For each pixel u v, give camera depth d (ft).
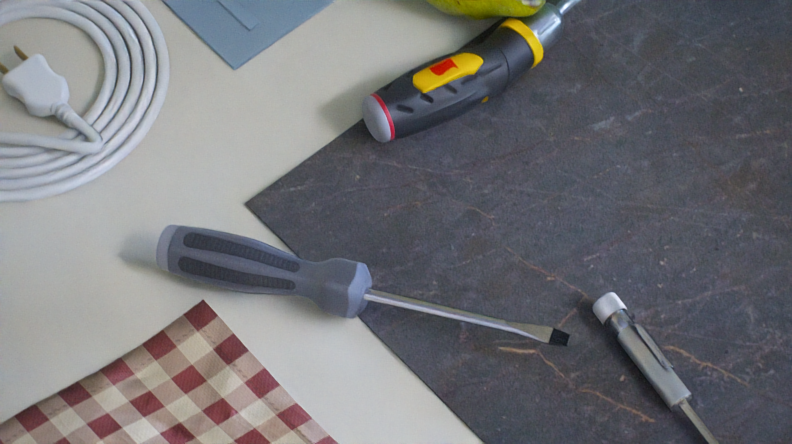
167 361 3.106
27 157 3.314
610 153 3.282
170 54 3.446
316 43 3.445
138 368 3.104
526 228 3.209
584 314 3.116
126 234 3.245
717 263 3.157
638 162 3.270
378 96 3.245
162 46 3.432
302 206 3.251
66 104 3.348
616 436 2.997
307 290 3.097
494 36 3.321
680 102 3.333
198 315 3.151
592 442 2.993
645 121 3.315
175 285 3.187
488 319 3.043
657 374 3.008
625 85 3.357
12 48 3.468
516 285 3.150
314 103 3.374
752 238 3.180
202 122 3.362
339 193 3.262
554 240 3.194
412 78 3.254
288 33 3.458
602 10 3.448
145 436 3.036
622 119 3.319
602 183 3.250
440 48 3.427
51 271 3.212
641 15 3.438
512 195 3.245
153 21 3.464
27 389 3.094
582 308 3.122
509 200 3.240
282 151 3.322
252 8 3.482
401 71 3.404
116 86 3.396
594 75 3.372
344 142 3.318
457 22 3.457
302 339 3.122
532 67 3.352
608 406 3.026
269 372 3.092
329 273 3.074
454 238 3.204
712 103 3.329
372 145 3.312
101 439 3.036
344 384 3.075
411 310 3.134
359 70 3.409
